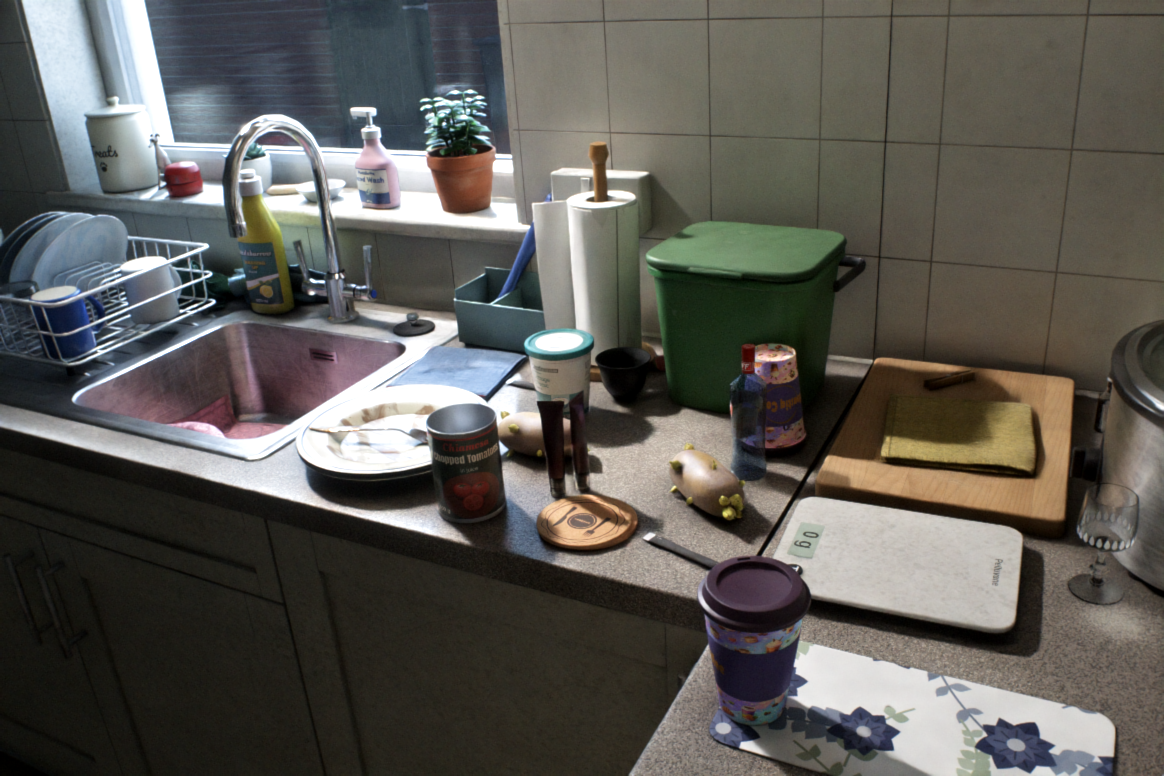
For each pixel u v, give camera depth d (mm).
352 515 1113
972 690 798
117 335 1712
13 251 1698
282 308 1732
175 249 1962
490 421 1097
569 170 1479
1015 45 1159
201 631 1410
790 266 1170
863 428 1177
